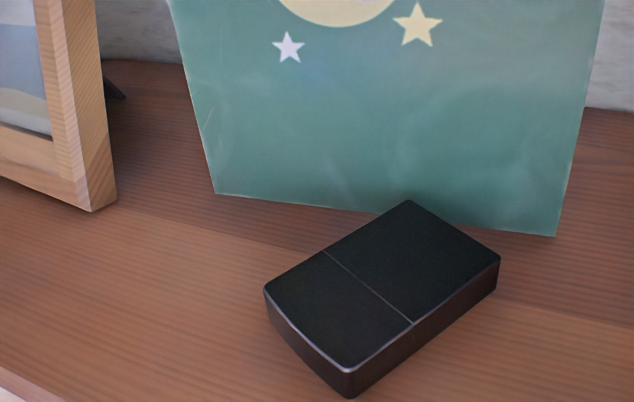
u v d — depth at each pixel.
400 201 0.174
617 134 0.204
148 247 0.180
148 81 0.293
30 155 0.203
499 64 0.136
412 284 0.137
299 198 0.188
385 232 0.154
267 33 0.152
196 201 0.198
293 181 0.184
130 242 0.183
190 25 0.159
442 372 0.130
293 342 0.136
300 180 0.183
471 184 0.161
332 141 0.169
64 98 0.174
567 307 0.141
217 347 0.144
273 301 0.138
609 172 0.186
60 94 0.173
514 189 0.157
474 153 0.155
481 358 0.132
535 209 0.159
